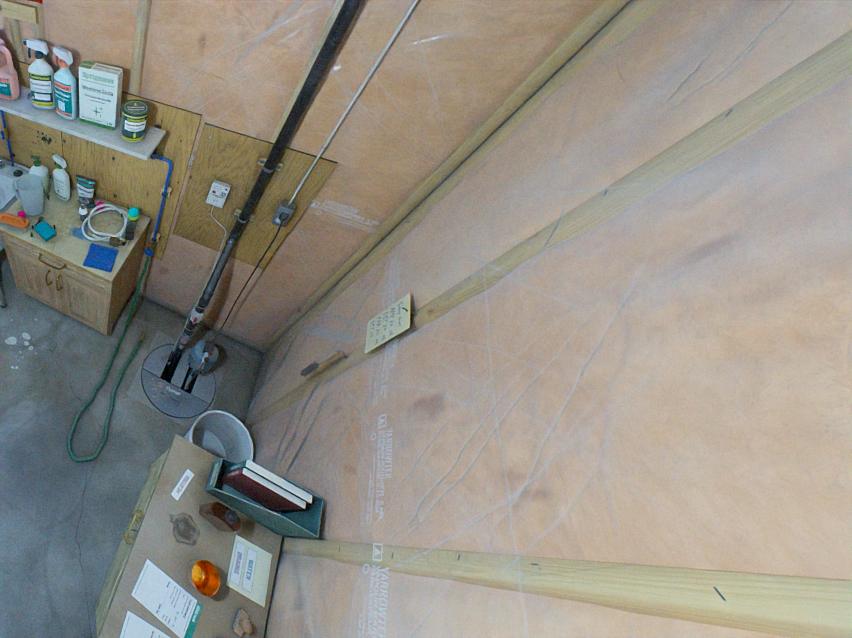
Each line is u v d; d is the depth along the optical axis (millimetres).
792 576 331
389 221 1386
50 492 1939
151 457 2046
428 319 1002
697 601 373
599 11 815
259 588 1093
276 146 1331
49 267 2039
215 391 2274
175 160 1659
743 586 352
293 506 1053
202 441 2096
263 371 2317
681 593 385
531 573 516
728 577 362
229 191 1634
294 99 1248
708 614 369
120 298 2219
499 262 822
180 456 1306
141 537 1164
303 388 1564
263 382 2275
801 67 475
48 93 1539
